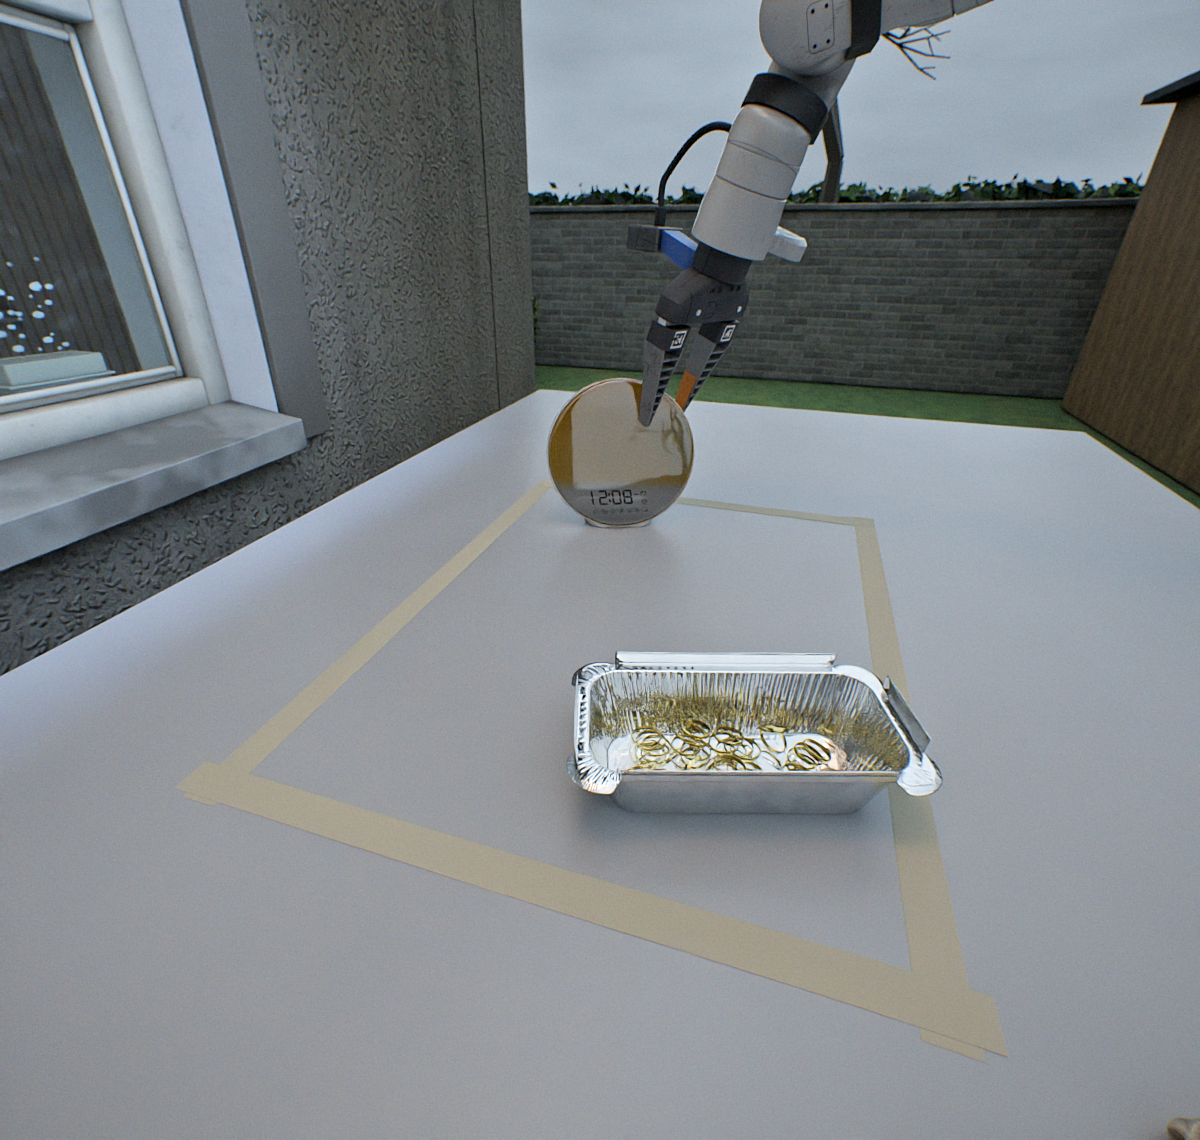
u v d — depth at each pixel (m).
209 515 0.991
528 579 0.622
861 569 0.644
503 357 1.917
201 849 0.344
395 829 0.356
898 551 0.683
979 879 0.329
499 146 1.694
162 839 0.349
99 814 0.365
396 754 0.409
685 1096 0.245
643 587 0.609
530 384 2.150
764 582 0.619
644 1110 0.241
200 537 0.981
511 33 1.667
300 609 0.570
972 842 0.349
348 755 0.408
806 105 0.495
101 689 0.467
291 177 1.045
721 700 0.421
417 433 1.531
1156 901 0.319
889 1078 0.250
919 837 0.352
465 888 0.324
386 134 1.255
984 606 0.579
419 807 0.370
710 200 0.550
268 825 0.358
